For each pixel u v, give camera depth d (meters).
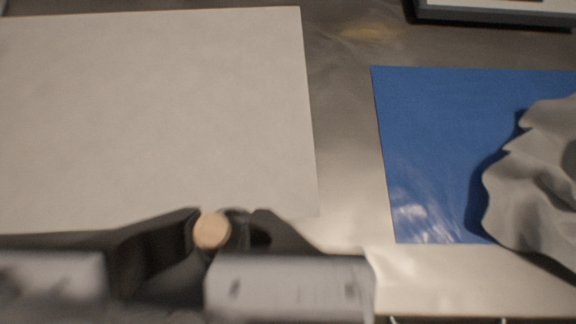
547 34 0.313
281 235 0.098
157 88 0.270
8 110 0.257
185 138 0.243
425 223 0.208
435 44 0.303
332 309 0.061
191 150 0.237
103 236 0.094
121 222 0.207
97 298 0.062
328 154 0.237
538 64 0.290
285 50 0.296
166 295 0.185
